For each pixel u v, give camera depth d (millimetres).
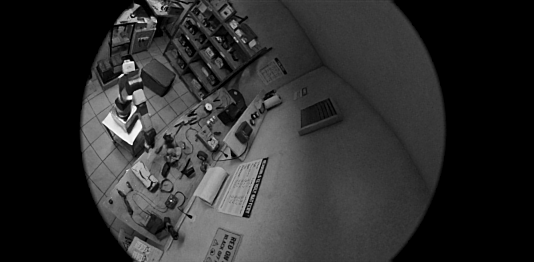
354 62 514
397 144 307
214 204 729
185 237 565
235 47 2007
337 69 1026
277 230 387
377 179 295
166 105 1789
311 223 340
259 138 1134
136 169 595
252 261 305
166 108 1777
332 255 206
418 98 147
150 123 566
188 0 1386
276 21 1562
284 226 387
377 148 373
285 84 2254
